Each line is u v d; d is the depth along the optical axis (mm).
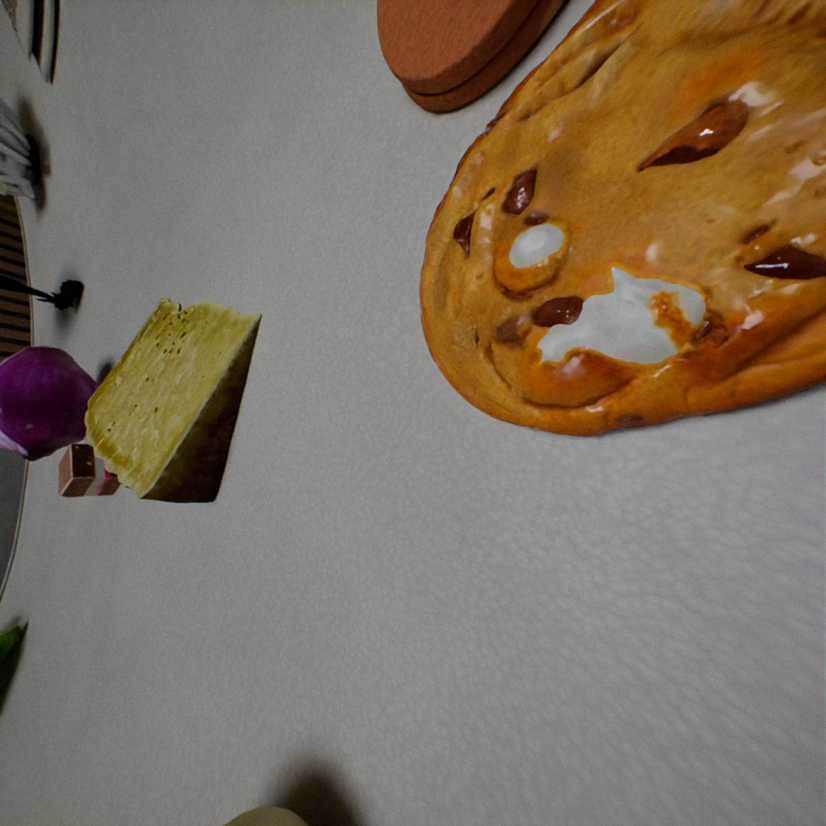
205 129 278
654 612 97
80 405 311
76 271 434
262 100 234
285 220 210
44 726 306
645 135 90
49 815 270
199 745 203
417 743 132
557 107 103
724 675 91
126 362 280
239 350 211
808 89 79
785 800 89
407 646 138
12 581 425
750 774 90
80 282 424
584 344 93
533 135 107
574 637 107
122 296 354
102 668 280
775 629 88
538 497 116
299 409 187
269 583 187
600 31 103
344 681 153
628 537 101
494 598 121
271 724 175
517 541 118
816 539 85
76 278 432
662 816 98
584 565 107
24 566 413
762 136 80
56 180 480
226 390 213
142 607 263
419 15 143
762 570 88
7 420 291
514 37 129
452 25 133
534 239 98
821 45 81
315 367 183
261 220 225
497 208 110
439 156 151
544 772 110
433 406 141
